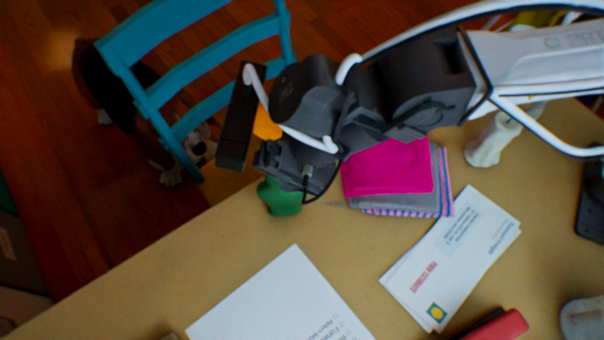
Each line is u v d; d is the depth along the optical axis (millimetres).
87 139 1599
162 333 580
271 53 1804
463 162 708
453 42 332
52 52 1818
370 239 644
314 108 327
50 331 582
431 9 1931
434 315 586
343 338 575
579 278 613
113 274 620
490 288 607
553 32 320
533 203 671
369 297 602
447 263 621
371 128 364
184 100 1231
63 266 1362
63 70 1768
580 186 685
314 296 603
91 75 1304
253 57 1793
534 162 707
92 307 597
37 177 1521
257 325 584
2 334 973
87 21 1909
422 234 648
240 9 1938
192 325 584
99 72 1290
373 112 336
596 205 658
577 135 733
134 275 619
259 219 661
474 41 323
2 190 1434
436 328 578
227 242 643
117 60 660
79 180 1514
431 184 653
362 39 1841
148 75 1312
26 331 582
